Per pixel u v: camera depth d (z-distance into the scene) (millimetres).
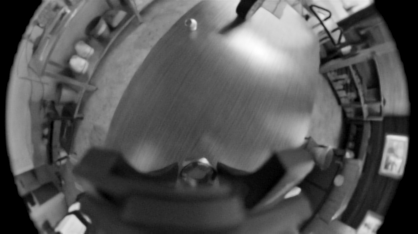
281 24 370
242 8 263
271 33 360
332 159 837
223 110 337
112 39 823
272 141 362
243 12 278
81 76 771
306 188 1000
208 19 326
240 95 343
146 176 54
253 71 349
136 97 303
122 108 297
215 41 330
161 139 316
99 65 998
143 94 306
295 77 376
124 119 299
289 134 373
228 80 338
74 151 940
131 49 1063
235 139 344
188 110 324
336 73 1124
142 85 305
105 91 1032
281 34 368
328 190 669
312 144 1040
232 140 342
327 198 636
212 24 328
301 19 400
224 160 341
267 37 357
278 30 366
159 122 314
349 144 1391
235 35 339
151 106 310
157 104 312
